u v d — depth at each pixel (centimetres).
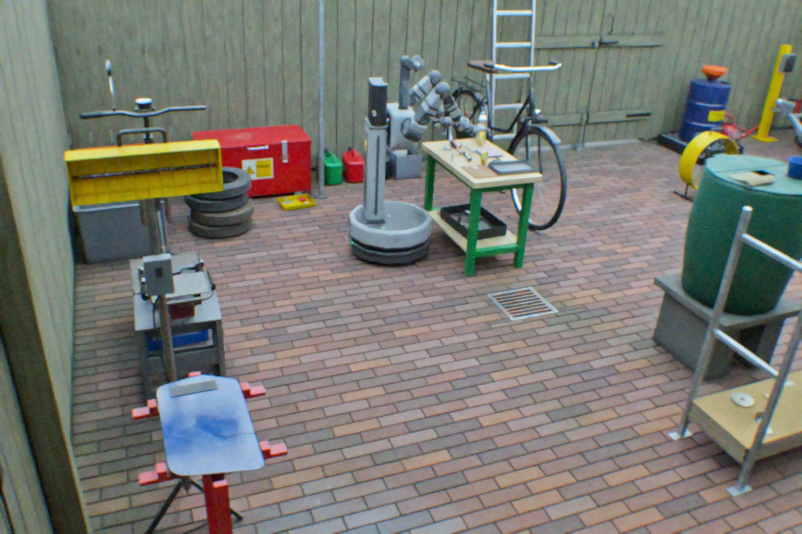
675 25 646.4
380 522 257.9
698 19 652.9
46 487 205.0
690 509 267.4
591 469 285.3
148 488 266.8
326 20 530.6
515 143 498.2
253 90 534.6
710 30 663.5
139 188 195.5
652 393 332.1
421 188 557.2
